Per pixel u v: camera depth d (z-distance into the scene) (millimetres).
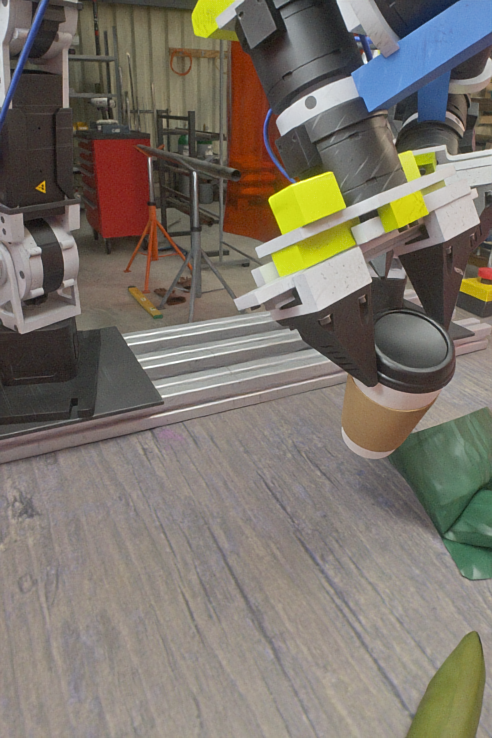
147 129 6121
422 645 357
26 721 302
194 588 397
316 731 304
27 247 482
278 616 376
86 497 485
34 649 345
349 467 537
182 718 309
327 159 270
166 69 5936
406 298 896
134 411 568
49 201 485
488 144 4286
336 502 489
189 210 4258
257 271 276
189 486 503
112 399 556
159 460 538
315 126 264
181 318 3055
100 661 340
